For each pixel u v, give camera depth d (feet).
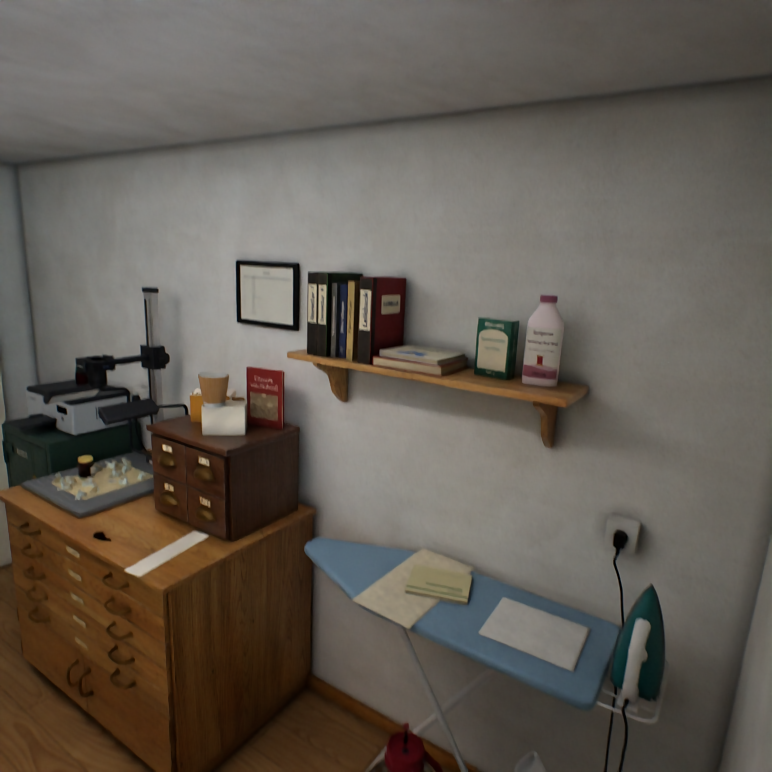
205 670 6.130
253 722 6.980
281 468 6.787
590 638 4.939
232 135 6.830
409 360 5.379
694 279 4.492
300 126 6.195
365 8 3.214
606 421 5.065
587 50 3.679
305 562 7.340
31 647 7.634
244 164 7.013
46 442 8.082
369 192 6.059
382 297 5.603
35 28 3.738
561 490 5.412
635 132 4.550
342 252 6.395
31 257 10.400
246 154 6.966
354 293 5.596
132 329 8.974
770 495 4.449
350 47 3.817
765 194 4.145
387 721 7.190
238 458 6.159
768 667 3.214
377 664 7.182
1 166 9.969
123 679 6.279
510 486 5.709
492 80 4.361
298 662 7.581
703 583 4.837
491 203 5.322
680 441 4.750
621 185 4.673
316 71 4.341
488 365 5.256
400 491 6.507
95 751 6.781
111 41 3.910
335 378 6.450
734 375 4.449
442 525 6.257
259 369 6.709
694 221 4.425
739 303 4.350
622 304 4.824
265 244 7.043
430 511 6.317
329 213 6.405
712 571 4.781
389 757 5.007
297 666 7.576
